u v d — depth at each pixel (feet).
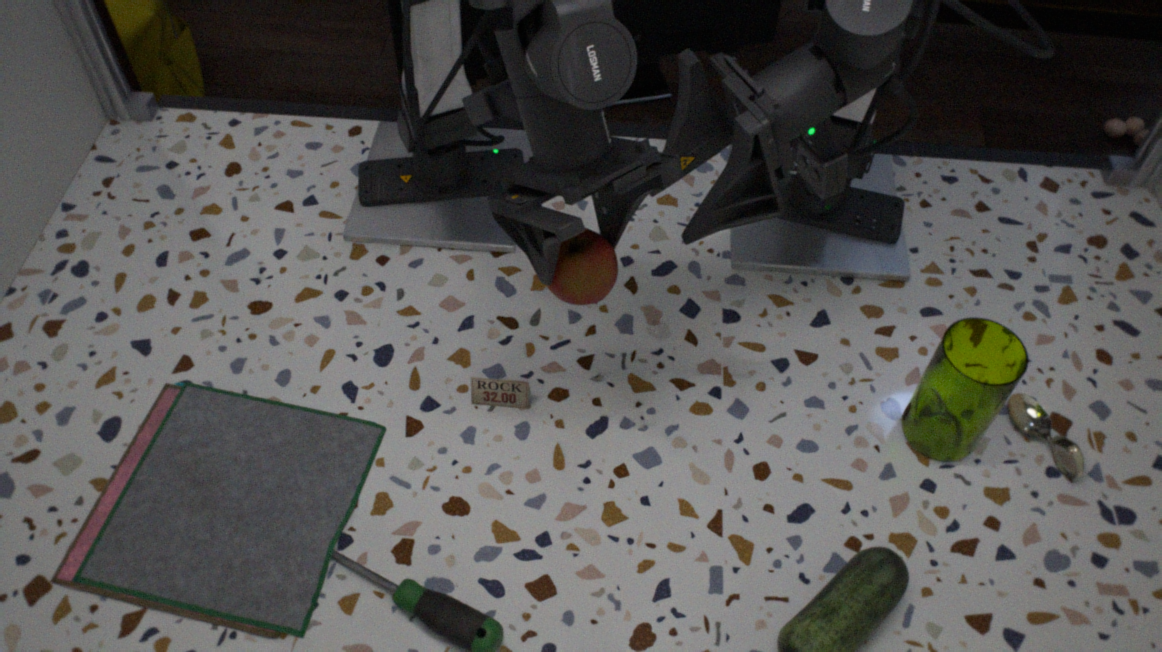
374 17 8.500
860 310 3.463
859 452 3.097
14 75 3.436
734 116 2.393
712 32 7.623
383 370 3.286
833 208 3.613
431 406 3.196
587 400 3.215
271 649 2.688
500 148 3.928
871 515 2.958
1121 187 3.870
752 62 8.127
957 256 3.629
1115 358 3.335
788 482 3.028
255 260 3.594
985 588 2.812
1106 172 3.867
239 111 4.140
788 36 8.363
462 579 2.822
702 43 7.799
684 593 2.799
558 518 2.946
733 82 2.287
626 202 2.409
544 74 1.929
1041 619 2.753
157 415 3.148
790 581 2.824
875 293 3.513
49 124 3.671
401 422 3.157
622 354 3.334
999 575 2.837
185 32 7.475
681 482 3.026
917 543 2.900
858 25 2.106
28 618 2.735
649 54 7.661
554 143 2.184
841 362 3.319
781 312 3.454
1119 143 7.530
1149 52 8.274
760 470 3.054
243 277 3.541
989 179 3.892
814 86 2.322
